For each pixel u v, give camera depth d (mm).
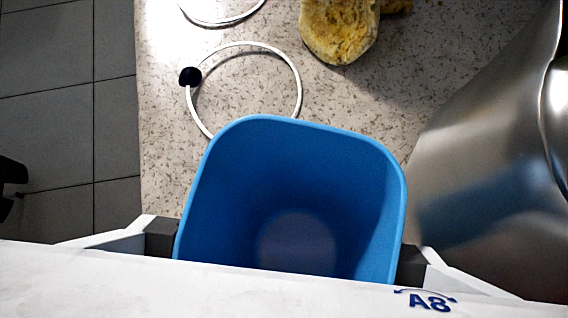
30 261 76
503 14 246
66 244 101
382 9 240
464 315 73
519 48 135
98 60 1376
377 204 140
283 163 160
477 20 246
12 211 1226
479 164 128
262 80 245
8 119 1331
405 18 251
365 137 123
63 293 67
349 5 228
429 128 172
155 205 226
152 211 225
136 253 115
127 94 1323
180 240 118
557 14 118
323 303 72
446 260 152
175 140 238
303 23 245
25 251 79
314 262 206
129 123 1289
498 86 132
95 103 1323
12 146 1297
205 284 74
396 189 121
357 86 239
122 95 1324
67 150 1276
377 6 211
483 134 129
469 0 251
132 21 1416
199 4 268
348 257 182
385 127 229
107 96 1327
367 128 230
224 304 68
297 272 205
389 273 110
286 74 245
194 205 123
